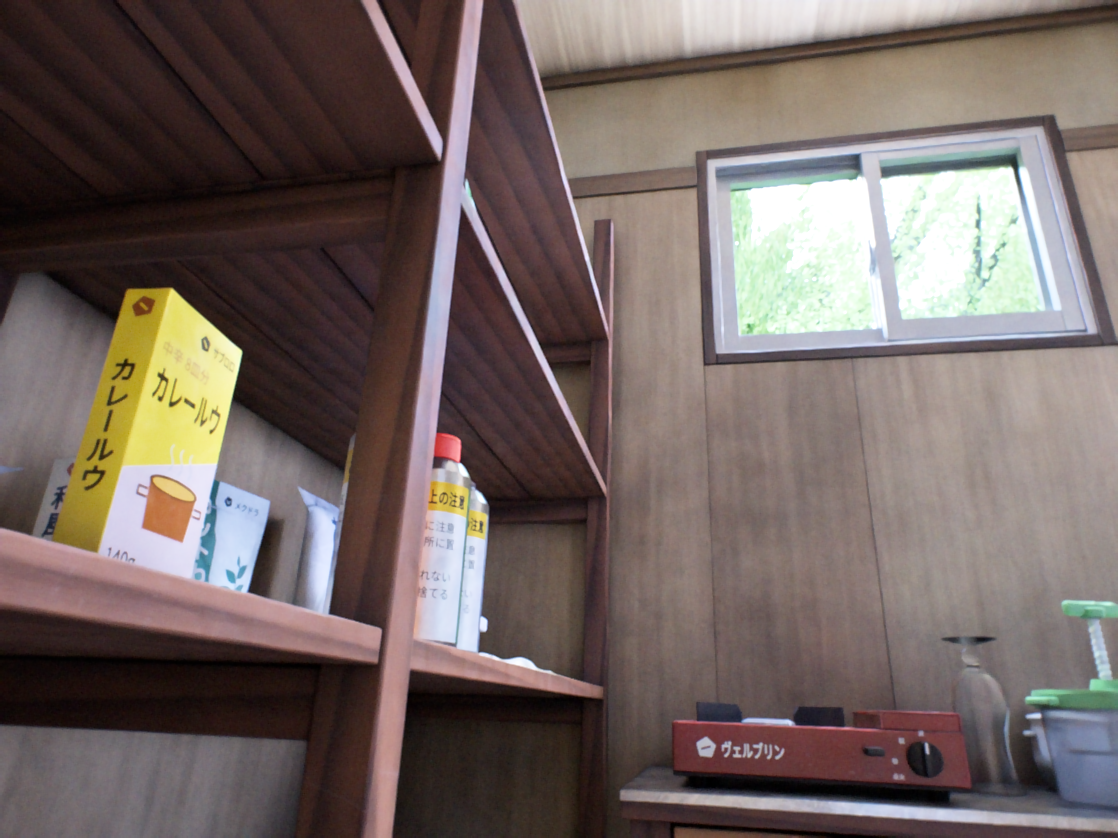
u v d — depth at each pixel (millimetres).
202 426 434
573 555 1470
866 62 1793
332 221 572
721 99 1835
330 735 418
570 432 1102
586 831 1220
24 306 720
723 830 861
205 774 950
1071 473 1351
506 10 833
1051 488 1348
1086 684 1223
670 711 1328
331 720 421
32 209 640
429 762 1373
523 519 1452
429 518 687
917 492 1390
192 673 453
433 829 1329
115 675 463
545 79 1951
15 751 694
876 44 1788
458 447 745
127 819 822
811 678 1305
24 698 468
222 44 470
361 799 402
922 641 1294
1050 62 1693
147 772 853
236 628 300
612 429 1556
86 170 589
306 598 942
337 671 431
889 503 1392
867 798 887
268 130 540
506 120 988
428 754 1379
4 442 694
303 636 349
